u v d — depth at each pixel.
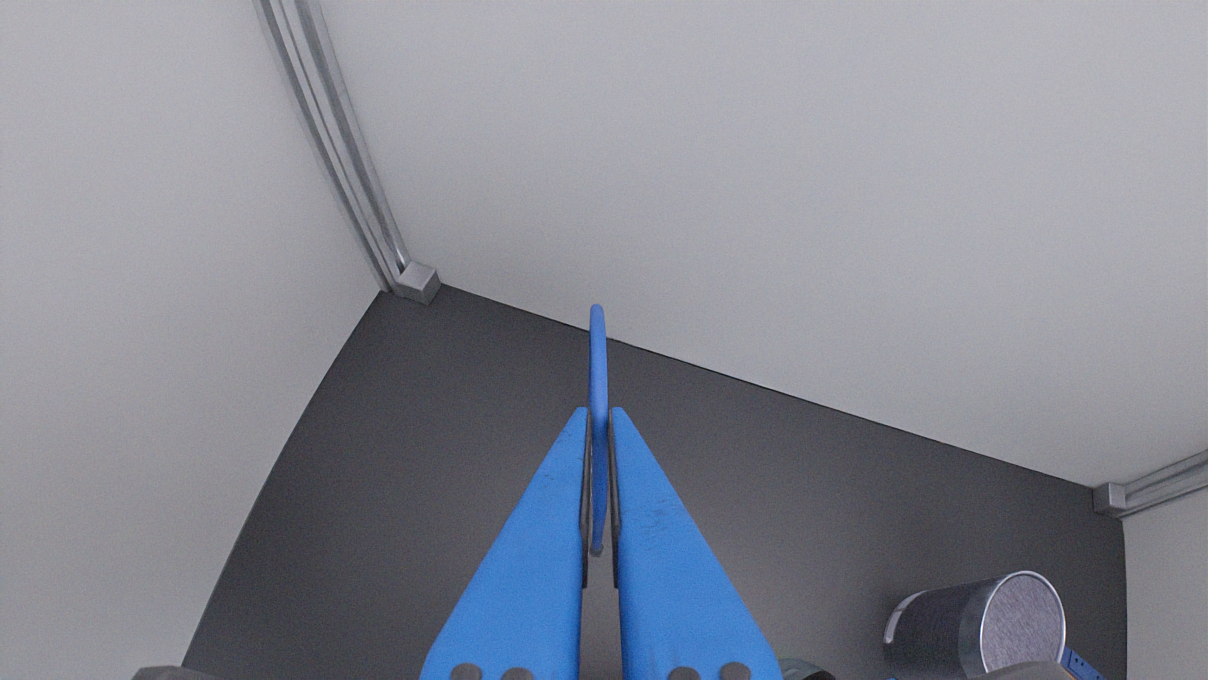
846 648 0.305
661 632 0.066
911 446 0.397
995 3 0.133
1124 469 0.318
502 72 0.253
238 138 0.247
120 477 0.207
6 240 0.121
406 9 0.230
